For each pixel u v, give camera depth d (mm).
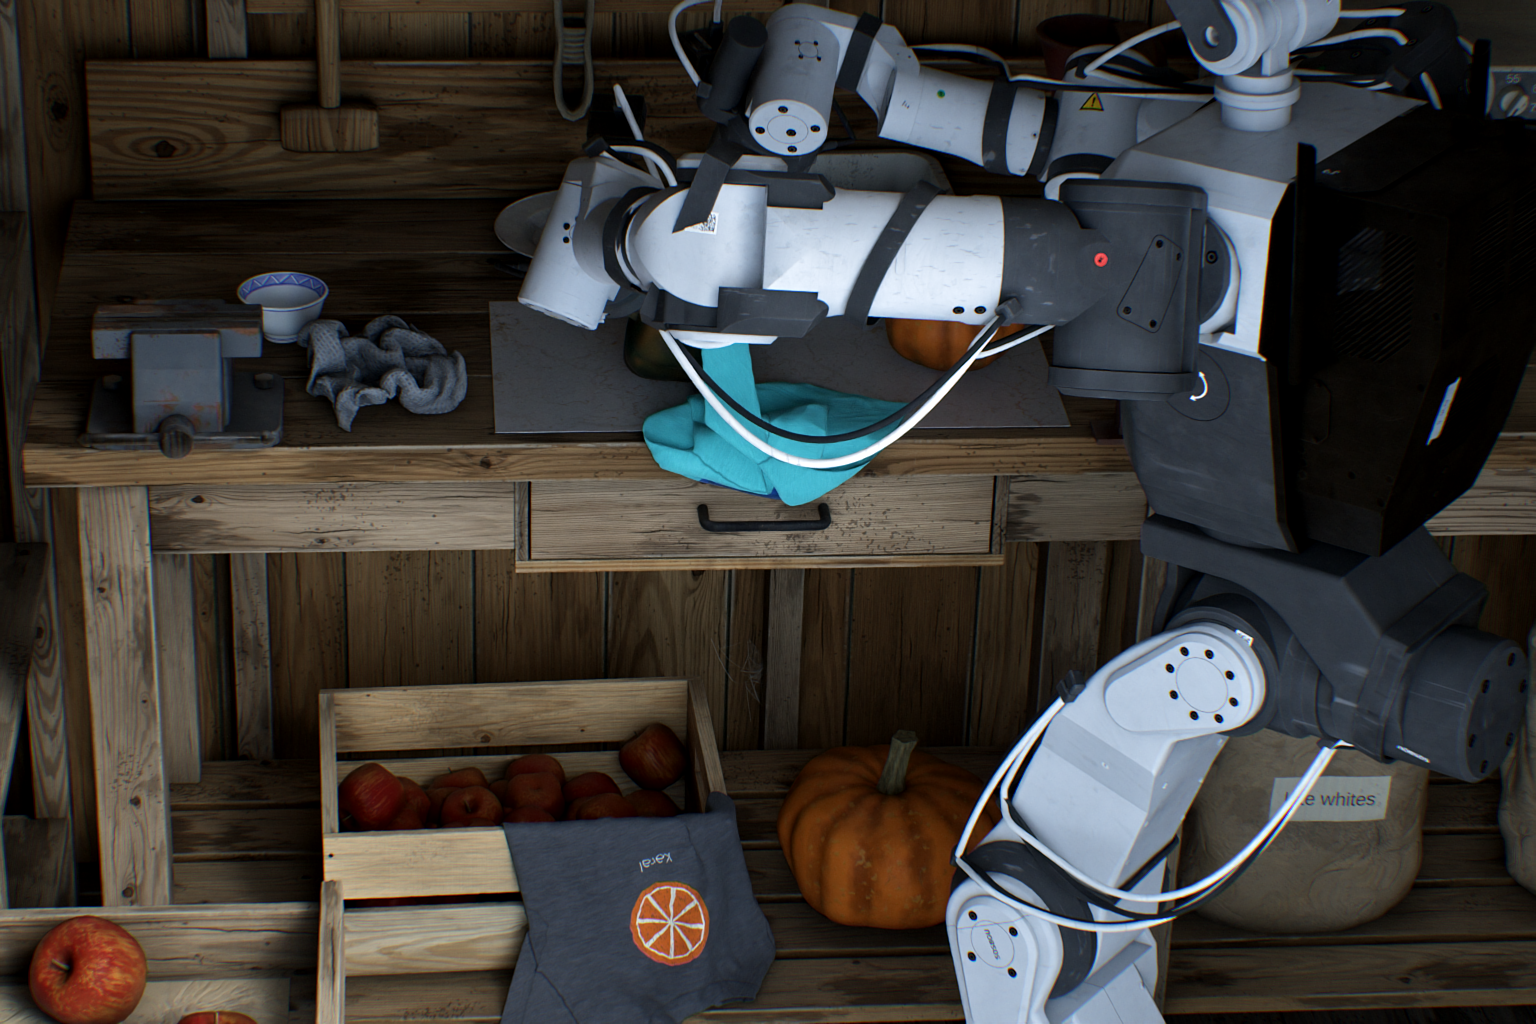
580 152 3582
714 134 3011
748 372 3143
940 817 3554
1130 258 2438
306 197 3579
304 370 3238
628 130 2812
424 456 3118
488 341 3304
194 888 3643
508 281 3427
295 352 3271
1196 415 2622
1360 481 2573
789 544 3240
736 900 3510
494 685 3689
